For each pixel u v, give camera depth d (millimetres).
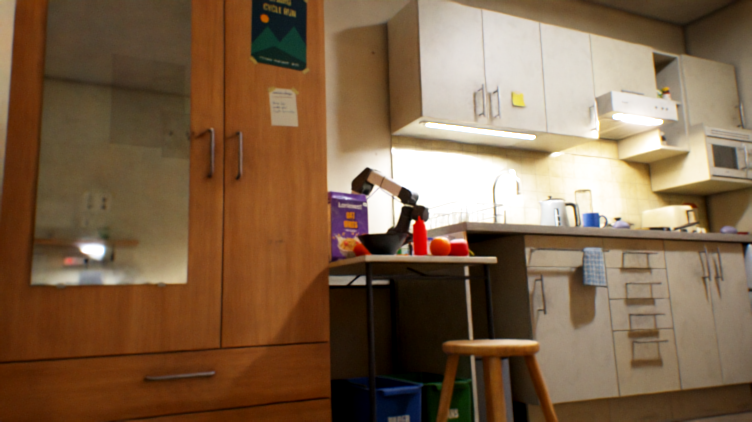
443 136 3162
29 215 1759
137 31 1982
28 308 1720
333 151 2928
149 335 1846
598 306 2743
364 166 2992
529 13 3679
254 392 1957
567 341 2629
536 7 3714
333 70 3005
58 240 1778
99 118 1884
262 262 2039
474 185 3268
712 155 3620
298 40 2244
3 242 1720
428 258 2103
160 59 1999
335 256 2328
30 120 1803
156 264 1885
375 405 1943
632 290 2855
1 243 1718
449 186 3193
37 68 1835
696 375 2945
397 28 3090
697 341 2989
